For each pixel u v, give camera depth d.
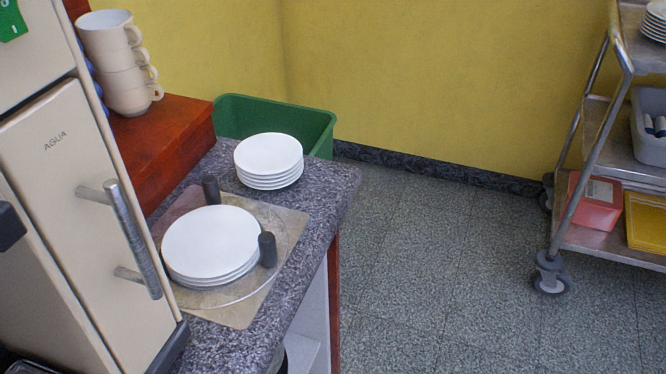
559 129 1.881
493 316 1.682
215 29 1.583
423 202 2.111
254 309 0.655
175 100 0.888
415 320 1.675
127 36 0.757
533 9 1.647
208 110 0.877
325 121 1.578
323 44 2.011
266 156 0.842
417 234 1.972
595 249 1.575
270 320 0.645
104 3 1.136
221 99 1.639
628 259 1.550
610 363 1.549
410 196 2.141
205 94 1.611
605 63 1.674
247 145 0.857
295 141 0.860
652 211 1.698
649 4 1.296
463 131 2.035
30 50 0.326
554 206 1.725
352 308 1.715
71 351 0.484
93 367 0.492
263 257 0.690
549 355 1.572
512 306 1.711
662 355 1.566
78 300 0.430
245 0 1.718
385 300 1.738
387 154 2.246
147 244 0.497
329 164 0.886
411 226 2.006
